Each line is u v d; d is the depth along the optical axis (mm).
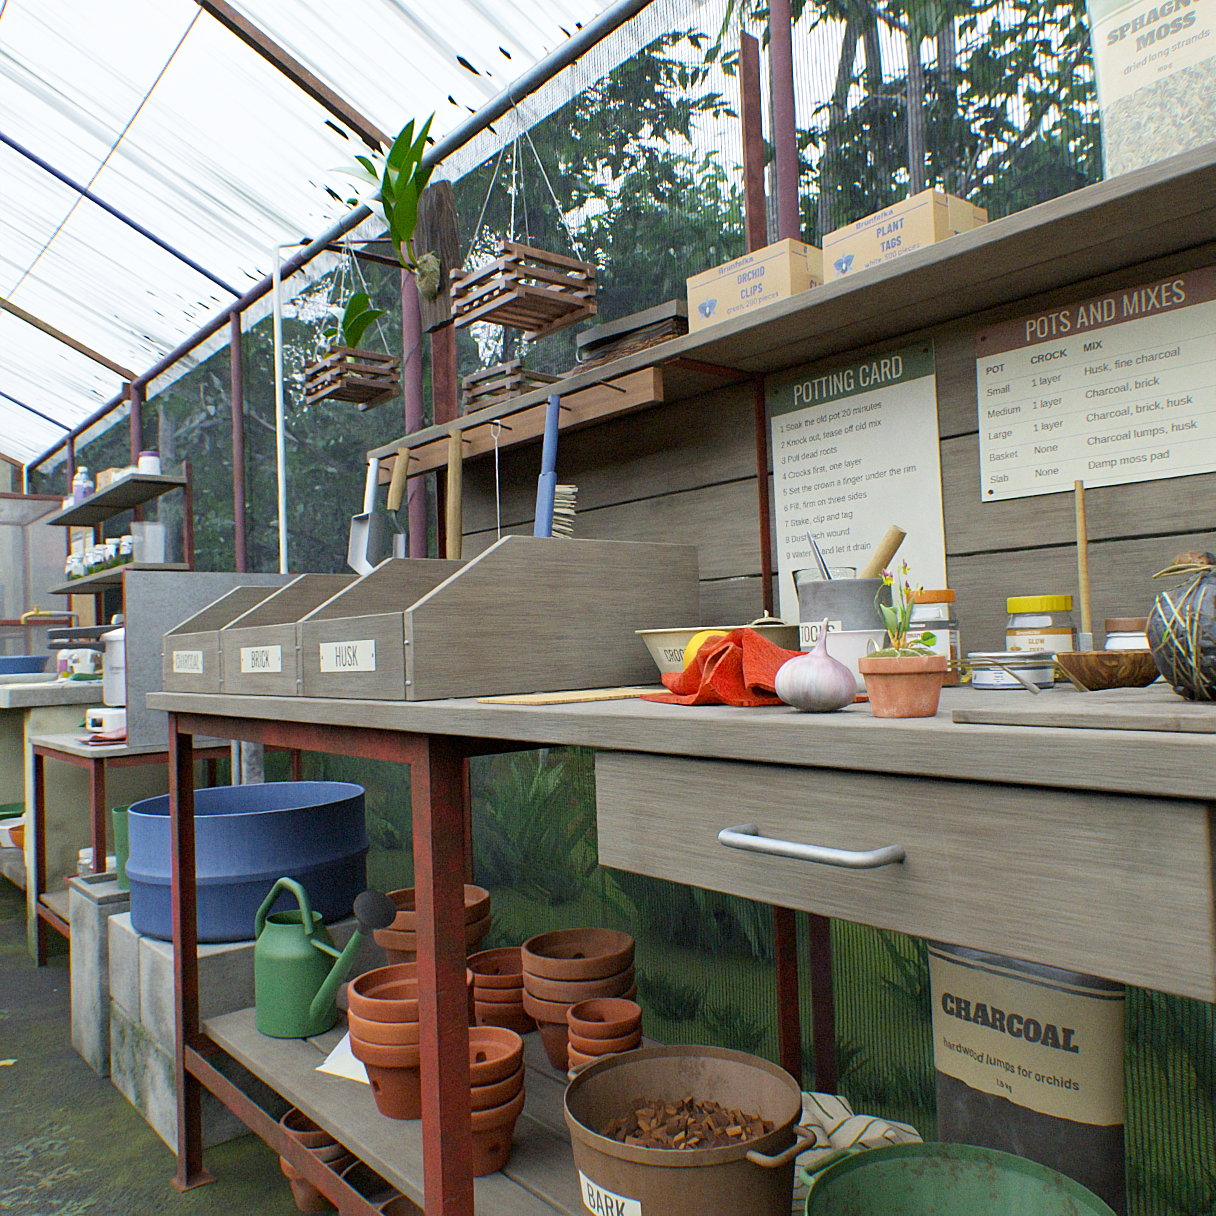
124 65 2534
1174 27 963
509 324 1495
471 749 1136
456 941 1107
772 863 701
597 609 1286
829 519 1392
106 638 2986
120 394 4461
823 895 667
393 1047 1356
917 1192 931
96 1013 2237
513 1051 1249
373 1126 1374
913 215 1138
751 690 808
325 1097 1470
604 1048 1336
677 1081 1178
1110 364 1101
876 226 1178
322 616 1359
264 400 3327
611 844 833
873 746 624
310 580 1661
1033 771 546
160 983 1925
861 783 644
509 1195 1188
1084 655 838
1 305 3983
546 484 1508
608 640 1295
